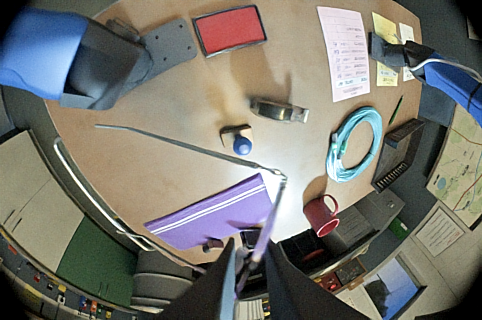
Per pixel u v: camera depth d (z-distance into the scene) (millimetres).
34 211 420
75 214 889
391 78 270
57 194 736
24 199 346
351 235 1340
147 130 233
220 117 251
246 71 222
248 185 333
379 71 254
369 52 223
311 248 1919
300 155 328
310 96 263
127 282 1113
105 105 97
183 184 302
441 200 720
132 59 90
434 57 90
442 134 674
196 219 358
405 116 363
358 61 236
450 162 596
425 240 891
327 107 282
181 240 395
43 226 466
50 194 650
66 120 171
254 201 364
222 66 211
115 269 1067
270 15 178
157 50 167
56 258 458
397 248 1230
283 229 474
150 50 164
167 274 950
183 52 178
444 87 92
